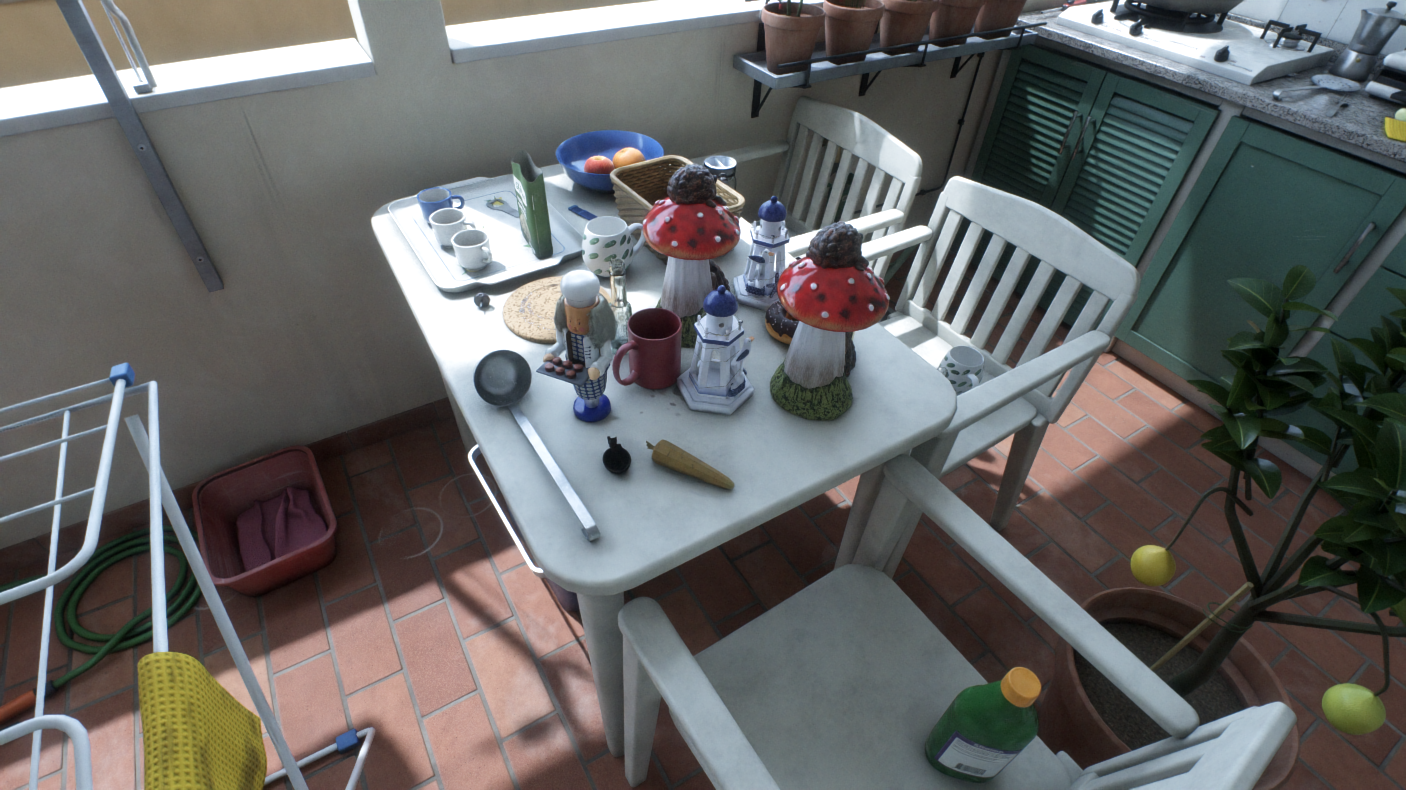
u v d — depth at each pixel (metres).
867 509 1.235
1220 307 1.959
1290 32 2.017
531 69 1.532
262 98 1.296
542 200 1.215
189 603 1.528
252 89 1.273
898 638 1.082
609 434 0.968
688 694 0.784
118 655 1.448
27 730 0.434
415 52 1.387
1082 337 1.313
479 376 1.000
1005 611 1.597
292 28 4.270
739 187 2.068
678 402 1.021
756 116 1.932
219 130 1.290
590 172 1.463
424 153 1.521
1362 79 1.824
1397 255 1.569
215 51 4.133
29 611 1.513
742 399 1.014
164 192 1.276
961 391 1.475
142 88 1.193
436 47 1.402
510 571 1.641
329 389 1.754
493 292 1.216
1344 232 1.649
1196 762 0.709
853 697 1.010
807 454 0.951
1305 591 0.943
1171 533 1.776
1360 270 1.654
